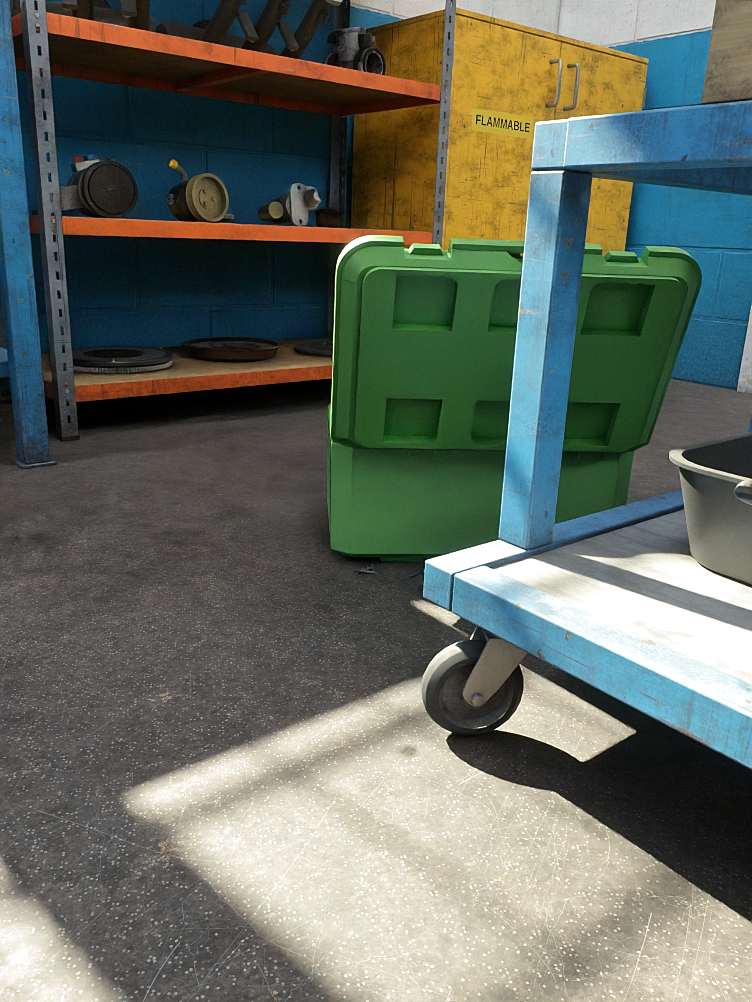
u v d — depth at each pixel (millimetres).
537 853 655
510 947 568
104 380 1880
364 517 1180
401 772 747
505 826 684
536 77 2480
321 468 1692
